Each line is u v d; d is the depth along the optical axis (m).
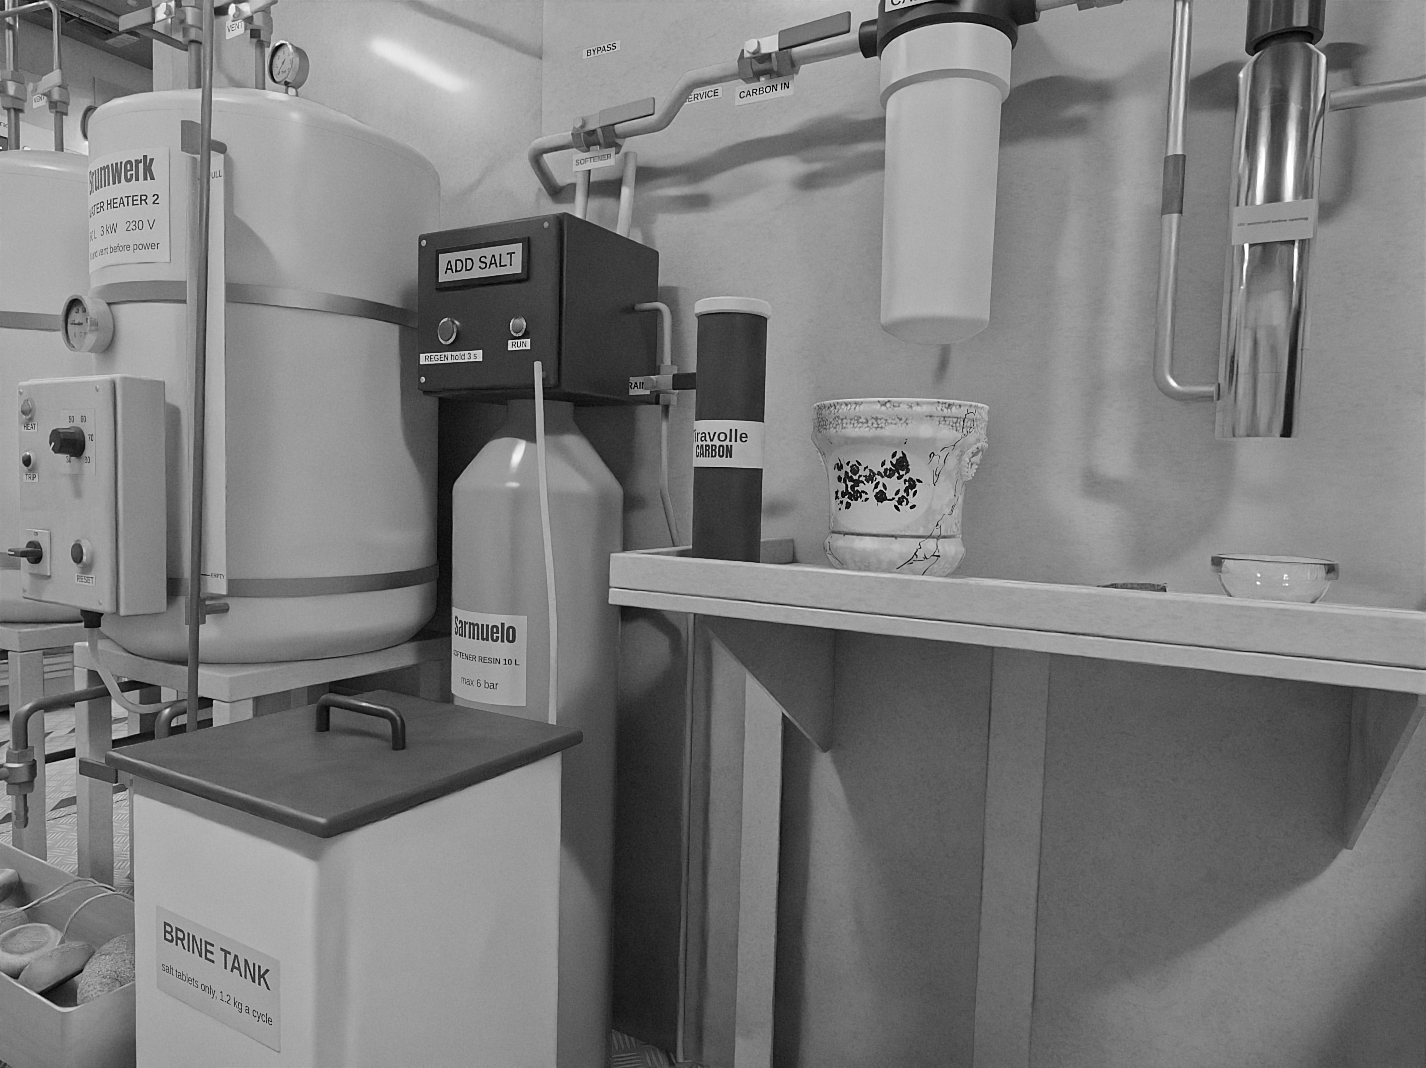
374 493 1.081
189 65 1.120
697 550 0.804
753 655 0.874
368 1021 0.669
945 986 1.011
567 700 1.016
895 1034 1.043
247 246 0.983
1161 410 0.864
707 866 1.160
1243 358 0.741
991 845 0.977
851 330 1.015
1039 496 0.923
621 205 1.107
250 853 0.677
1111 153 0.877
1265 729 0.849
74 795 2.069
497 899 0.782
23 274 1.206
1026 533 0.930
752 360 0.786
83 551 0.936
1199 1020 0.887
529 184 1.258
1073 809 0.937
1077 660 0.929
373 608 1.089
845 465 0.853
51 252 1.214
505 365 0.974
